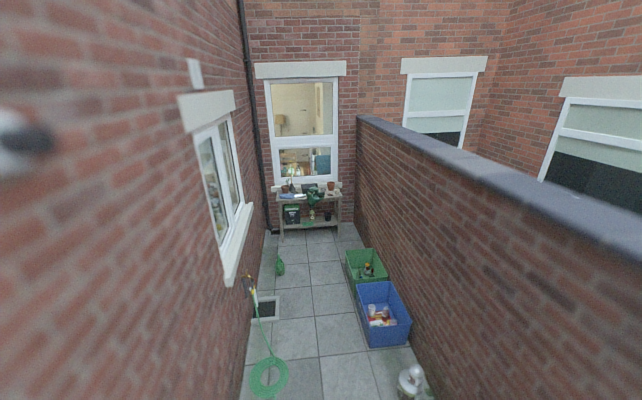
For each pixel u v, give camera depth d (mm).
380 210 3065
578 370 940
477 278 1447
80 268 666
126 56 915
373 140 3144
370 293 2847
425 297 2079
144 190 971
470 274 1508
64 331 609
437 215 1816
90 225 708
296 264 3594
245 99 3318
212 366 1541
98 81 774
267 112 3749
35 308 549
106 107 804
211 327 1573
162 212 1091
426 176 1931
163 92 1169
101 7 808
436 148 1878
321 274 3392
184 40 1452
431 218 1902
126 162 882
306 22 3289
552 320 1028
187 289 1278
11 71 532
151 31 1105
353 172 4221
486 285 1380
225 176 2236
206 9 1912
